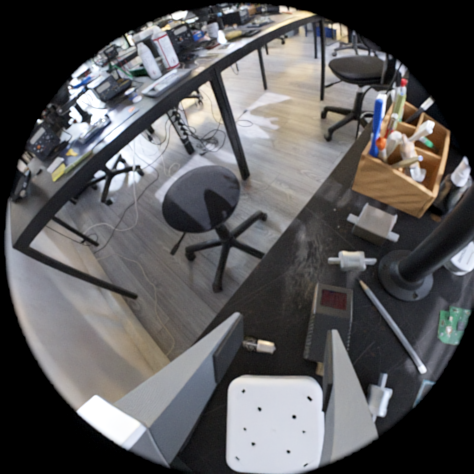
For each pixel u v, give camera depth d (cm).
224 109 101.9
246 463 19.6
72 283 99.4
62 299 81.1
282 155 149.6
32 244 93.7
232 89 217.4
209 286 115.4
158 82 84.8
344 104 162.9
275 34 97.3
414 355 23.1
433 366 22.1
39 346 49.8
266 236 121.6
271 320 30.3
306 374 26.0
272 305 31.3
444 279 26.6
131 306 120.9
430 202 28.1
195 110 212.8
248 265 115.7
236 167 154.9
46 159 83.8
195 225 73.9
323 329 24.4
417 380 22.0
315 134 152.5
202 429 25.4
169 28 97.0
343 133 146.7
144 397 5.9
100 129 76.9
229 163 158.8
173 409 5.9
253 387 23.6
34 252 67.1
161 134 205.7
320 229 35.2
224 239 107.4
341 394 6.0
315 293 28.3
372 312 27.5
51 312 68.3
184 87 80.6
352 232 33.2
